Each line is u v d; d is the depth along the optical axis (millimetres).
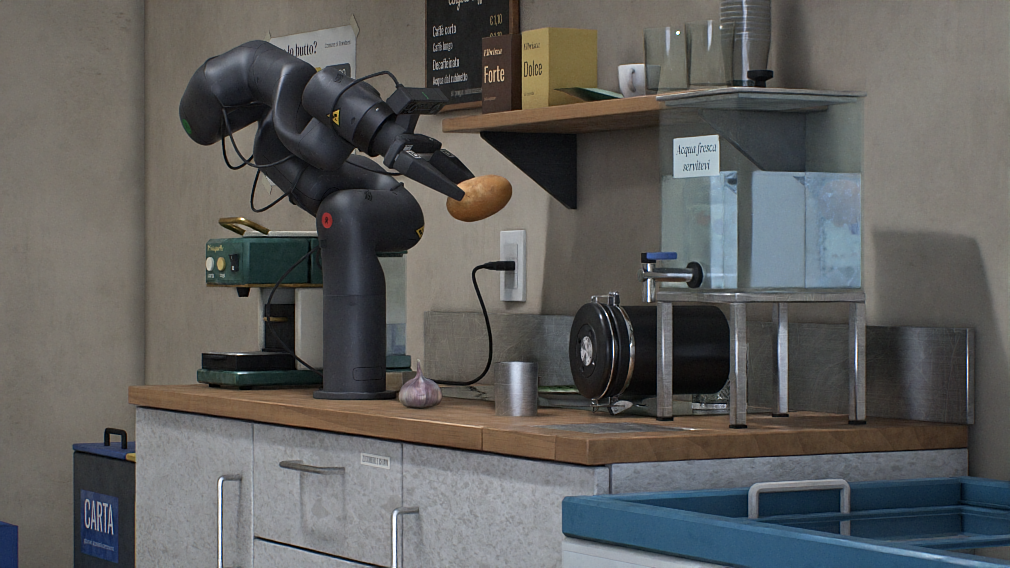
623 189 3879
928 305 3225
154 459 4108
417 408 3499
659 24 3787
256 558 3740
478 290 4132
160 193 5610
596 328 3290
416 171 3426
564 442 2915
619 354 3269
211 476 3893
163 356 5597
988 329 3121
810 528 2915
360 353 3742
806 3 3456
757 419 3242
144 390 4114
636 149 3846
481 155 4284
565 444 2913
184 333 5486
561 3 4044
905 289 3266
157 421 4096
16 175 5554
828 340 3391
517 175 4174
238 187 5218
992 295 3114
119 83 5668
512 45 3864
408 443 3298
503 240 4202
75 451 5163
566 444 2911
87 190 5633
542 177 3970
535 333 4094
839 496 2950
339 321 3744
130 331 5685
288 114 3677
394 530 3253
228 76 3751
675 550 2601
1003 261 3096
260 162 3876
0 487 5541
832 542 2364
